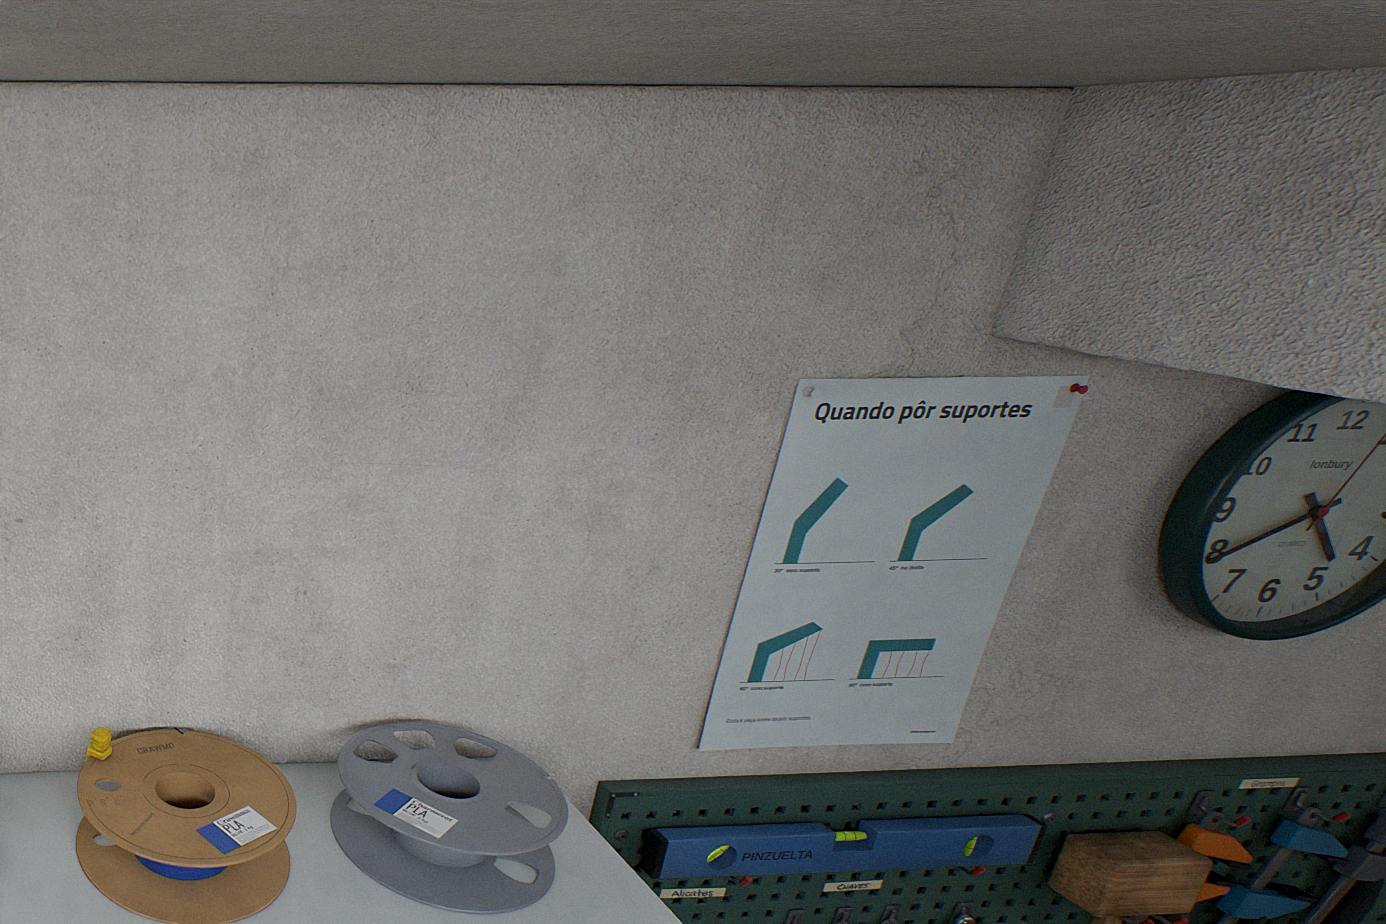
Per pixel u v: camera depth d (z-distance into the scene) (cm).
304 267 85.3
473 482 93.5
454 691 101.8
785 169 84.8
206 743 95.4
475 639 99.7
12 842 91.3
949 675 104.4
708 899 111.2
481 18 43.4
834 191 85.7
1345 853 111.0
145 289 85.1
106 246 83.6
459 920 82.0
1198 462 97.0
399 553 95.7
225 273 85.0
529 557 96.7
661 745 105.9
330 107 80.7
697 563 98.1
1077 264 83.8
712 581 99.0
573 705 103.3
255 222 83.6
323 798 97.6
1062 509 98.5
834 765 108.3
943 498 96.8
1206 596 98.6
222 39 51.3
